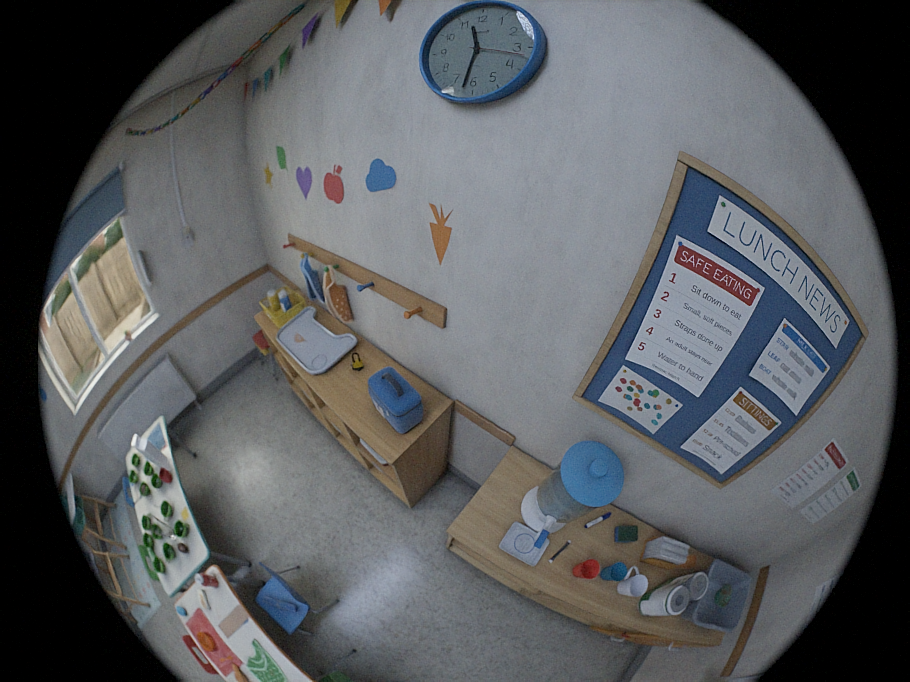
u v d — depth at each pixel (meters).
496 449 1.201
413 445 1.039
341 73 0.478
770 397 0.344
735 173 0.219
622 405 0.646
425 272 0.833
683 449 0.580
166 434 1.005
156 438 0.950
